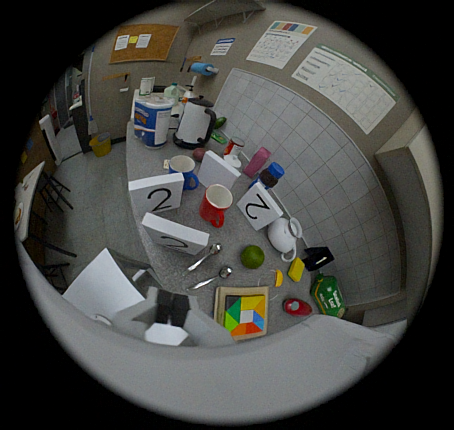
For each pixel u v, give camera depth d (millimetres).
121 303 192
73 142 751
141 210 267
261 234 442
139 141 406
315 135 347
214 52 414
